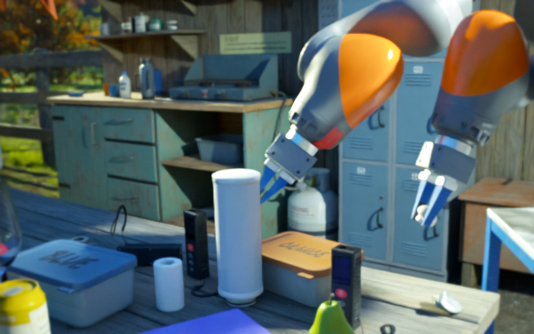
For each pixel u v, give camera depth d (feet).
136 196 12.213
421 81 8.885
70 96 13.555
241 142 12.158
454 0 3.155
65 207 5.017
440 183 2.877
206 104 10.603
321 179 10.693
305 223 10.660
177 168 12.227
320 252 3.133
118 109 12.170
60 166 13.812
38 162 20.137
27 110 41.309
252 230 2.903
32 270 2.815
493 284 5.040
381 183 9.598
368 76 2.967
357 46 2.994
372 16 3.248
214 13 12.833
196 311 2.947
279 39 11.927
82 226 4.448
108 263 2.927
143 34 12.902
